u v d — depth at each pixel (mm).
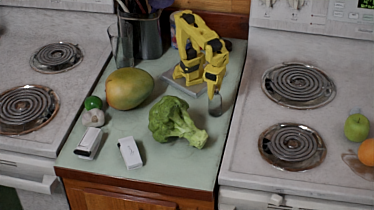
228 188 1412
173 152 1477
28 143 1495
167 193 1409
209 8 1863
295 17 1674
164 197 1472
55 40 1906
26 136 1526
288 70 1714
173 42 1839
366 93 1641
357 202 1339
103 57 1805
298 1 1632
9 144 1497
